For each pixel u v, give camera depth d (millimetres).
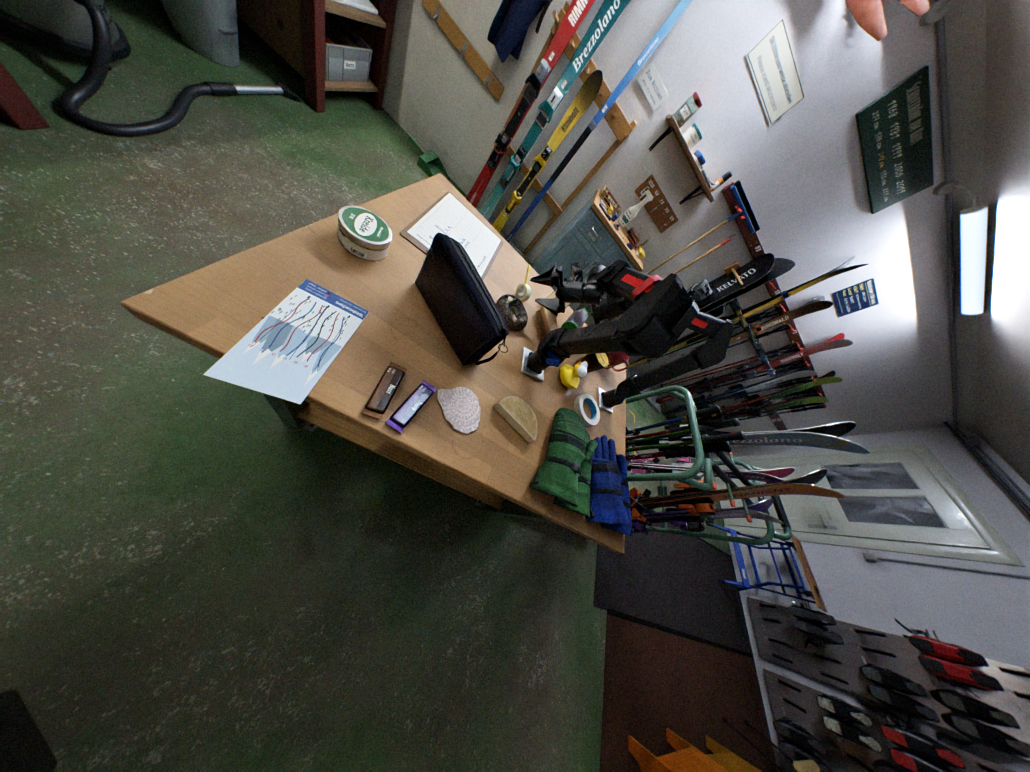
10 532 516
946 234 1461
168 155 901
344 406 379
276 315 362
